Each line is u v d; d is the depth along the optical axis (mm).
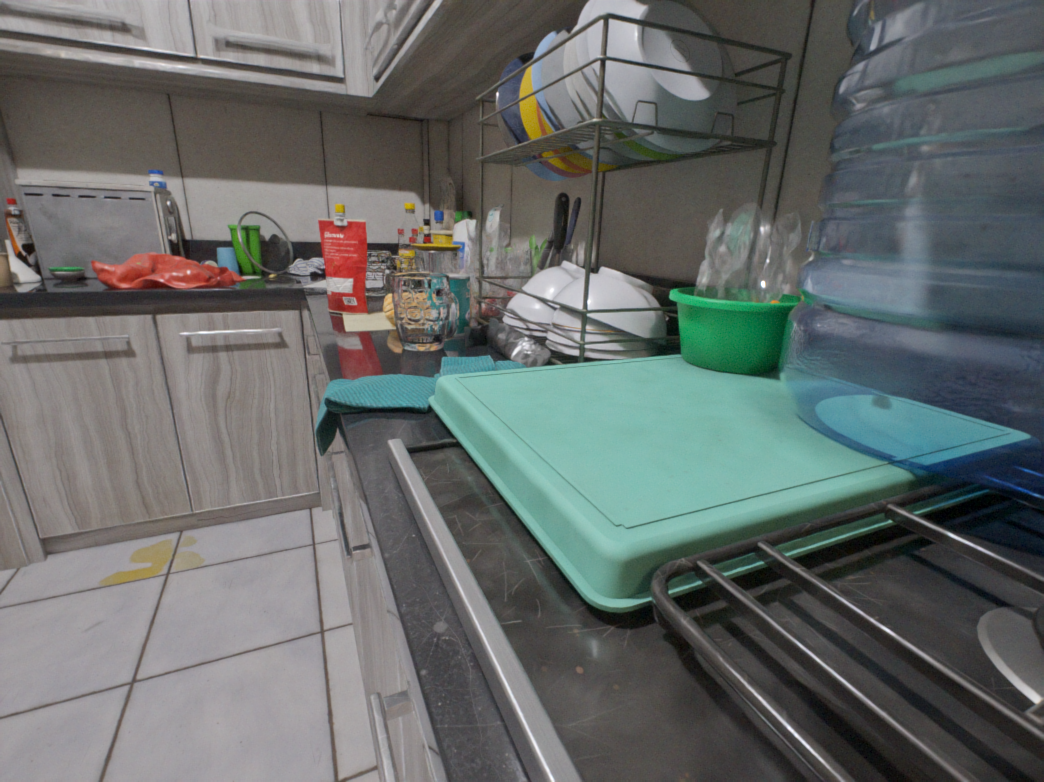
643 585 264
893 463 365
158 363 1473
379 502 375
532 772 185
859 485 333
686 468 347
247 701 1093
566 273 895
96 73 1538
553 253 1197
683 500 305
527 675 213
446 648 248
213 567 1508
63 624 1281
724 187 825
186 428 1555
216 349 1523
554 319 761
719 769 190
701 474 339
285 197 2001
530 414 438
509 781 189
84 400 1427
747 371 581
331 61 1639
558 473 334
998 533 351
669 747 198
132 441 1506
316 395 967
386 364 742
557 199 1072
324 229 1118
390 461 431
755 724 208
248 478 1675
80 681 1127
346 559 504
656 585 238
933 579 301
